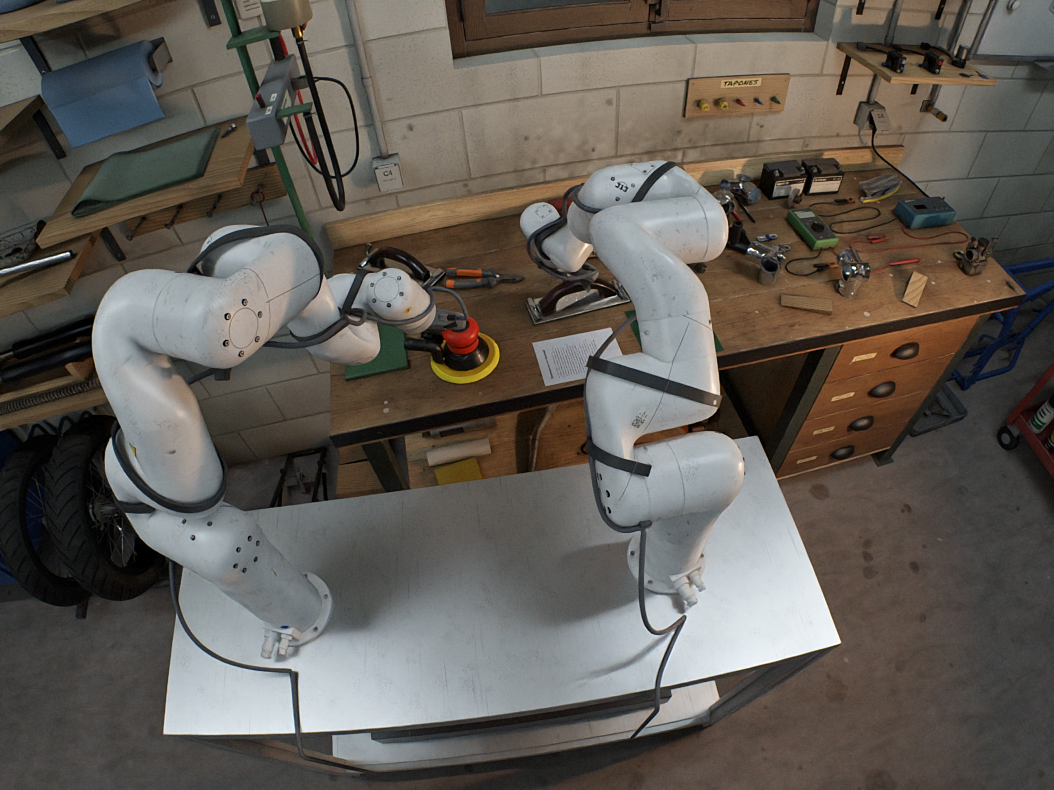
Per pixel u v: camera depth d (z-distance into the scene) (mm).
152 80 972
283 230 574
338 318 750
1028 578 1672
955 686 1495
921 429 2032
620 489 641
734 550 905
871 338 1365
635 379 624
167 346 496
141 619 1765
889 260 1391
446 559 923
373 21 1106
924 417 2121
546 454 1888
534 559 917
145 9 942
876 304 1290
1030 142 1703
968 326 1432
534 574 901
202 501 578
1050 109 1597
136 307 489
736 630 825
